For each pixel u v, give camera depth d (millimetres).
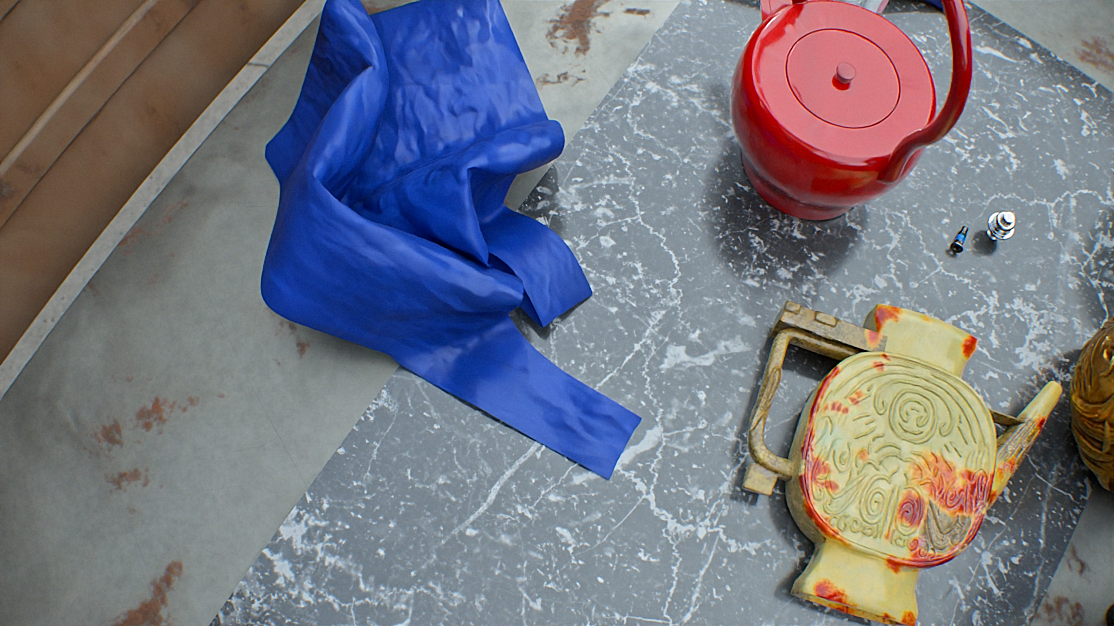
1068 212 568
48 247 546
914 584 458
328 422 543
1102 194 572
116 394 554
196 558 517
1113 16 630
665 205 580
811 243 567
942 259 560
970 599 486
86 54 486
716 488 518
